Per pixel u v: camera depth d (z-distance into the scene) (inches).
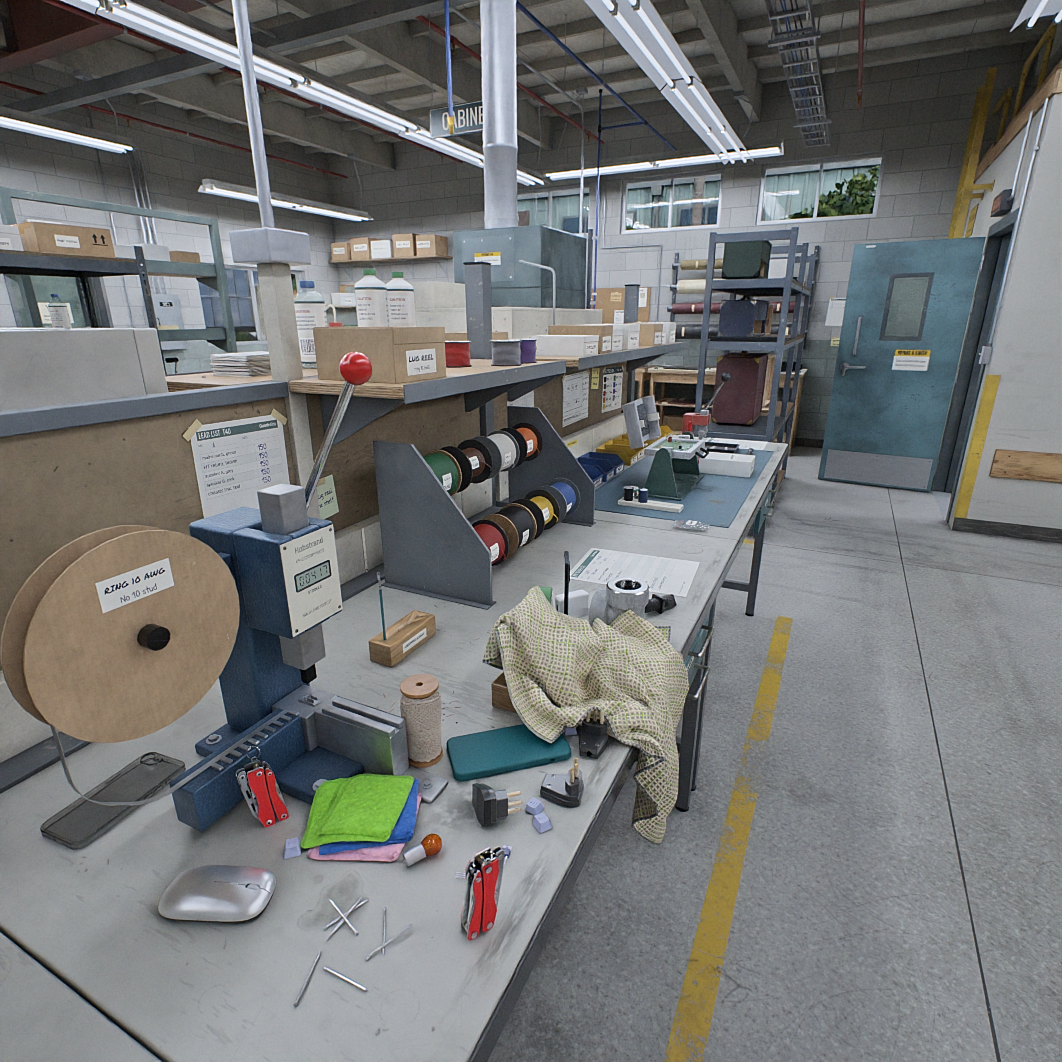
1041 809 76.34
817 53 150.84
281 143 330.94
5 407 36.84
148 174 272.83
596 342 77.65
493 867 23.15
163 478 40.20
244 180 314.69
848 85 243.51
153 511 39.92
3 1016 21.13
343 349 46.12
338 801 29.29
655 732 34.76
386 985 22.04
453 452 56.63
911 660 109.51
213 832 28.67
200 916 24.06
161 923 24.36
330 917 24.56
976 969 57.71
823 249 263.39
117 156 260.70
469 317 71.25
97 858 27.32
